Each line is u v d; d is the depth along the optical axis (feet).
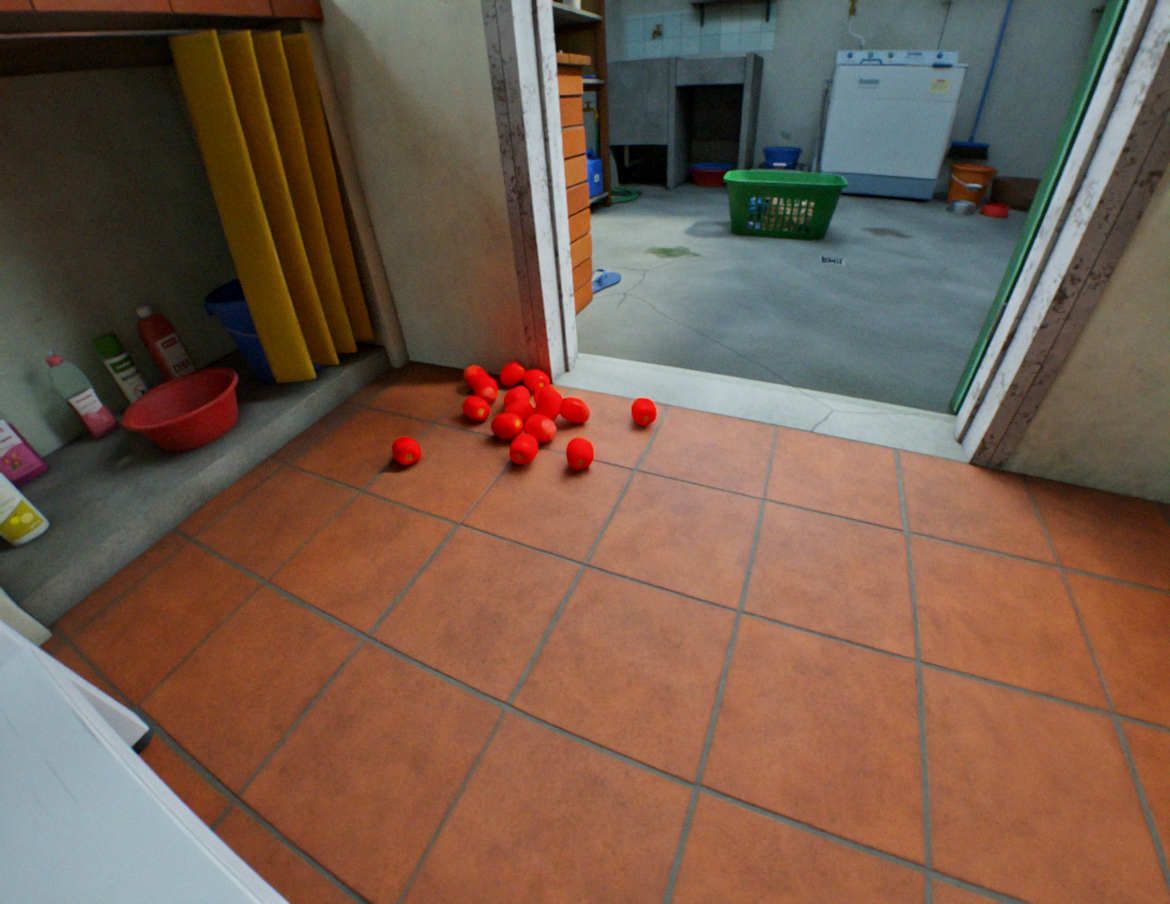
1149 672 1.736
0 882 0.860
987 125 9.296
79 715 1.185
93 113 3.121
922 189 9.403
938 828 1.439
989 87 8.895
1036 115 8.801
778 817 1.535
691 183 12.032
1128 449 2.414
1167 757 1.481
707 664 2.021
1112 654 1.822
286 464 3.384
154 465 3.092
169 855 0.925
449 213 3.432
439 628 2.248
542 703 1.934
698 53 10.831
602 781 1.679
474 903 1.392
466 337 4.107
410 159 3.283
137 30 2.073
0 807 0.984
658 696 1.926
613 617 2.245
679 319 4.926
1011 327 2.542
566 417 3.468
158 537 2.799
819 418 3.400
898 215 8.565
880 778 1.589
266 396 3.765
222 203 2.777
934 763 1.602
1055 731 1.621
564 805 1.620
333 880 1.447
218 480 3.121
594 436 3.398
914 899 1.296
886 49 9.295
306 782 1.700
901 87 8.508
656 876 1.428
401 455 3.166
